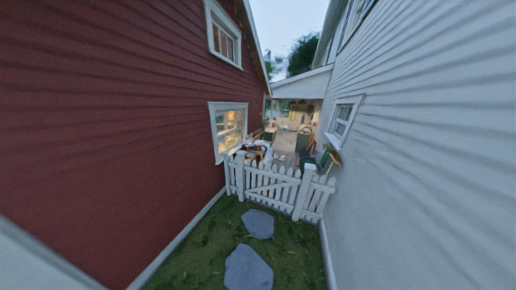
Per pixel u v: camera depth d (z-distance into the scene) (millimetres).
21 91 489
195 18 1118
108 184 776
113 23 675
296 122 7524
